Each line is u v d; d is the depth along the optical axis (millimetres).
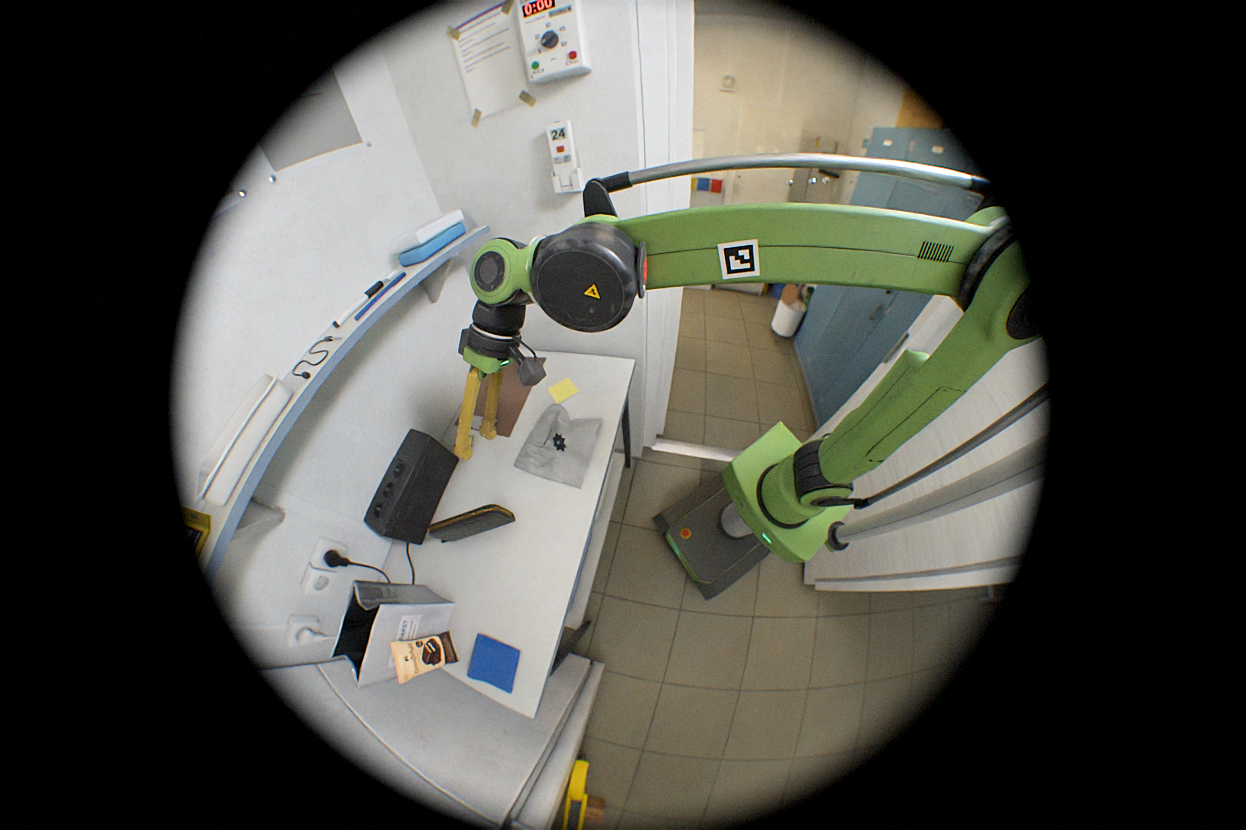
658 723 655
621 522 1304
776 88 966
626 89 250
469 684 318
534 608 429
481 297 236
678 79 280
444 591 446
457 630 392
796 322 1733
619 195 436
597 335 808
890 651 566
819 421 1397
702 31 741
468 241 455
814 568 893
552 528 535
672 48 198
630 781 464
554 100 278
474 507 573
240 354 168
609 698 757
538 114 304
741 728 570
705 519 1047
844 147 1116
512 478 615
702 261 211
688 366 1905
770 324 2143
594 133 330
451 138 340
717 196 2026
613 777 483
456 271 644
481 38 163
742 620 913
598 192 212
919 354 203
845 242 144
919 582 346
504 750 239
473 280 228
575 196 454
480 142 354
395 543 513
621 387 751
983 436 126
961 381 131
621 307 213
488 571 479
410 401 582
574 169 384
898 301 698
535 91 263
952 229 80
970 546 234
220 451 133
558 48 178
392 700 240
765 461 672
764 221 161
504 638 388
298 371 249
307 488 304
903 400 207
